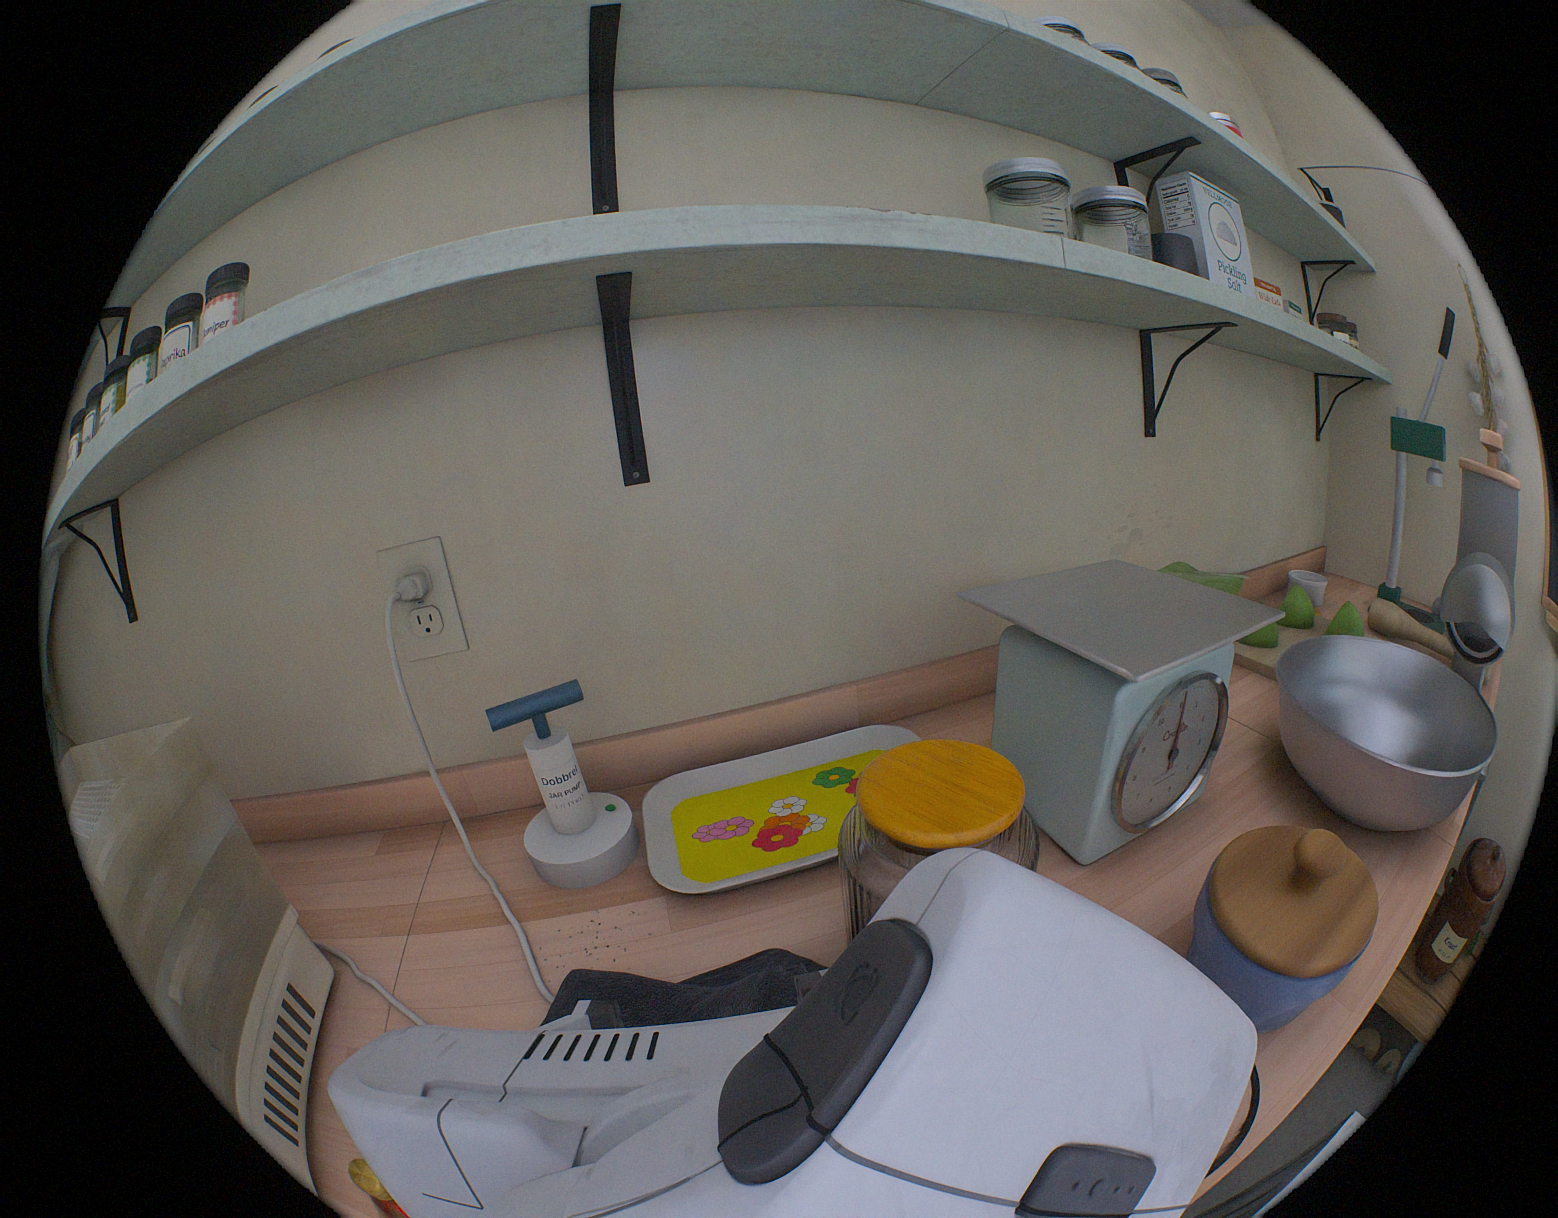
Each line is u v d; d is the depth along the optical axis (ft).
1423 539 2.168
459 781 1.633
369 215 1.079
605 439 1.552
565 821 1.414
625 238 0.890
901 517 1.921
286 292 1.048
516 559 1.566
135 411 0.545
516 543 1.553
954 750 0.957
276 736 1.409
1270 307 1.474
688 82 1.222
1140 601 1.294
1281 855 0.790
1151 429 2.166
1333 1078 1.459
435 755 1.636
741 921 1.244
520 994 1.011
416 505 1.418
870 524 1.892
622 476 1.599
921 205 1.605
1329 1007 0.587
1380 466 2.430
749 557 1.795
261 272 0.975
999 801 0.805
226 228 0.814
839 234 1.006
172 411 0.659
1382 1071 1.023
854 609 1.966
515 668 1.654
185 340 0.706
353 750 1.529
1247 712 1.730
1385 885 0.784
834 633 1.968
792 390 1.680
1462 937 0.921
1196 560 2.530
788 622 1.902
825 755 1.896
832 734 2.022
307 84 0.441
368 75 0.602
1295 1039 0.571
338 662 1.445
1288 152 1.991
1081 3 1.392
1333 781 1.001
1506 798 1.184
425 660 1.549
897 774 0.911
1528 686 1.095
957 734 1.956
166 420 0.677
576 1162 0.224
